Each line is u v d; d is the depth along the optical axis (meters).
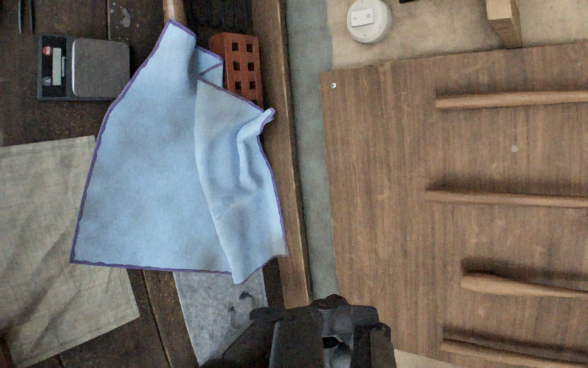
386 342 0.153
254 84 0.572
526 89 0.396
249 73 0.557
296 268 0.654
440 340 0.514
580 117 0.366
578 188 0.378
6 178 0.289
